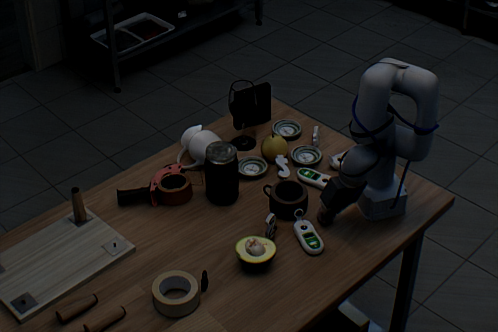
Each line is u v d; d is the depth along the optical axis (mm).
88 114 4047
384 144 1864
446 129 3721
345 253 1896
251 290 1803
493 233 3014
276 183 2087
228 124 2464
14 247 1955
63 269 1876
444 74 4196
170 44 4710
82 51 4679
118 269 1893
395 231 1954
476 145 3579
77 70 4478
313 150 2286
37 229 2043
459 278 2806
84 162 3664
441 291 2755
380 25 4777
